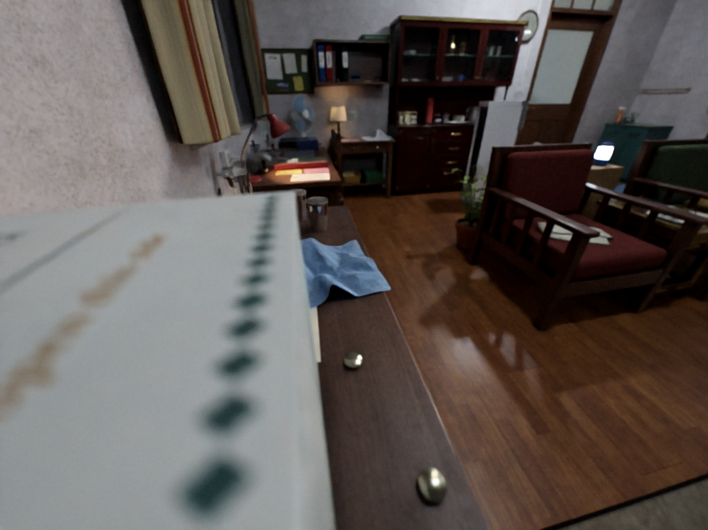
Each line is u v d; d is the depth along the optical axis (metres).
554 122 3.935
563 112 3.879
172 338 0.094
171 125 0.907
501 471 0.872
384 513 0.274
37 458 0.062
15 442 0.064
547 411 1.039
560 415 1.024
